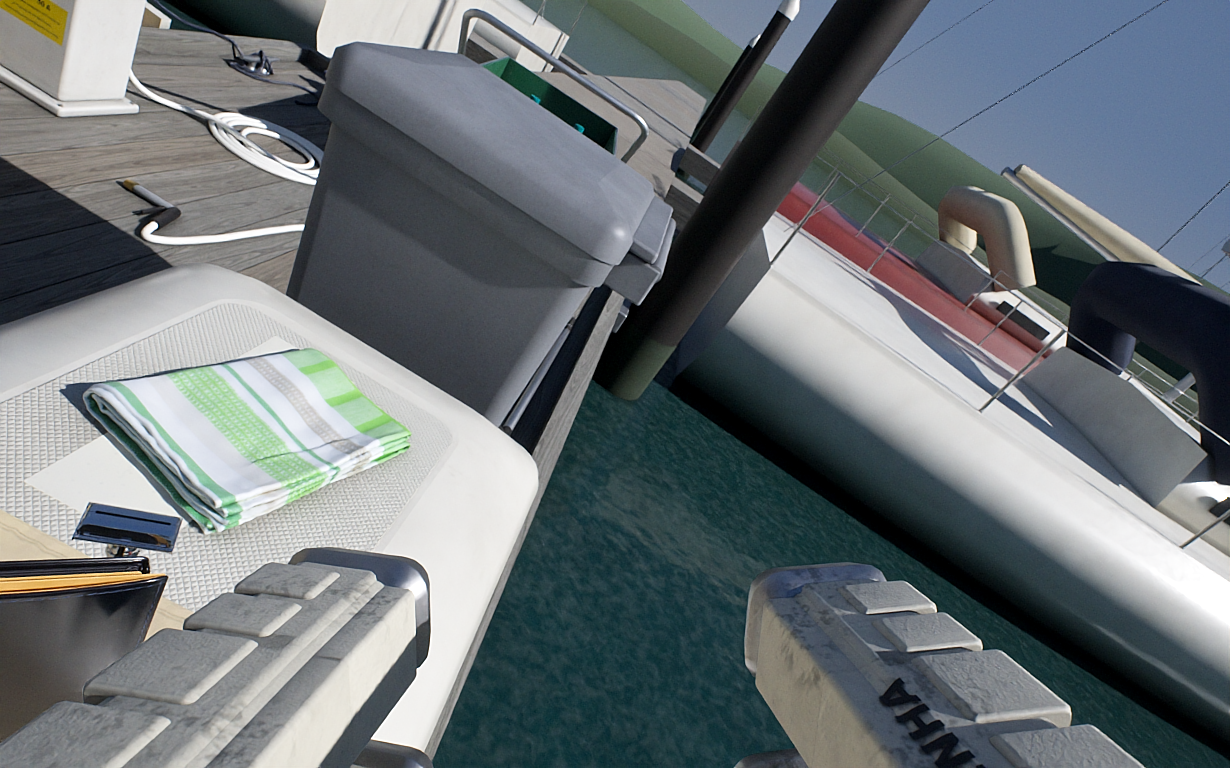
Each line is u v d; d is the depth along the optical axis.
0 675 0.264
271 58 3.153
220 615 0.072
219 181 2.166
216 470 0.536
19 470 0.472
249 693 0.062
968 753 0.058
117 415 0.529
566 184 0.913
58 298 1.430
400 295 1.021
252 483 0.540
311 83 3.405
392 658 0.078
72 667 0.281
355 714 0.071
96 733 0.055
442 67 1.005
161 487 0.521
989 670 0.069
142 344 0.624
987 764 0.057
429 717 0.558
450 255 0.978
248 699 0.061
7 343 0.556
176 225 1.858
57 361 0.562
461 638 0.631
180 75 2.625
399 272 1.004
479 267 0.979
